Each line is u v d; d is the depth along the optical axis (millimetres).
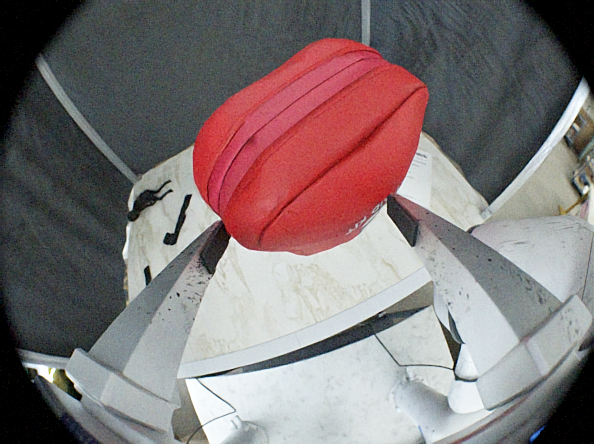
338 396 428
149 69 328
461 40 220
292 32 403
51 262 176
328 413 404
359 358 475
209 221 441
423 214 75
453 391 181
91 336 208
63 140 237
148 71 330
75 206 274
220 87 481
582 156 1177
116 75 276
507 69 170
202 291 77
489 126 286
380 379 435
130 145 467
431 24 250
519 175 238
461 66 266
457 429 139
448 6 177
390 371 442
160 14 216
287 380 465
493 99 243
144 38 249
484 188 370
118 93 321
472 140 355
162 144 527
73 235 254
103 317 264
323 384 451
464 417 153
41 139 153
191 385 461
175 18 247
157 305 51
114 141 417
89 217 320
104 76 256
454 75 300
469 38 198
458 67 276
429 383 398
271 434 378
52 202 204
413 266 344
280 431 383
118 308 327
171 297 57
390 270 348
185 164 550
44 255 161
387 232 381
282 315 335
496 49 162
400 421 355
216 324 335
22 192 111
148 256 419
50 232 186
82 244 277
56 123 199
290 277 365
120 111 367
